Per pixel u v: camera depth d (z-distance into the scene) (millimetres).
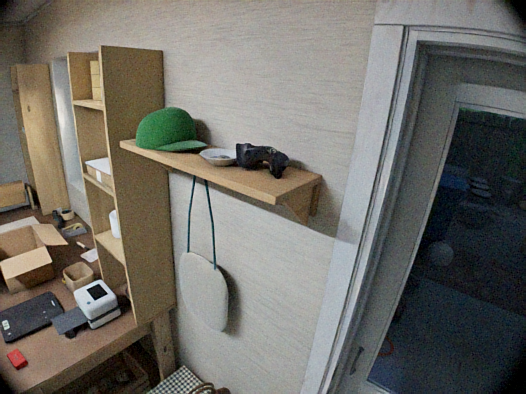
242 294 990
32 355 955
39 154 1872
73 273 1373
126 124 898
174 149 755
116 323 1176
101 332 1120
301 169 699
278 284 859
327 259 719
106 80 804
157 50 903
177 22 844
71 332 1062
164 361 1415
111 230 1273
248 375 1117
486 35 396
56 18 1504
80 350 1023
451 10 410
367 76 531
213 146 869
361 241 641
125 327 1162
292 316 857
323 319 763
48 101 1821
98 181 1038
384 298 838
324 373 824
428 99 632
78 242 1702
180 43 859
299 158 694
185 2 800
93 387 1469
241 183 572
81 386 1471
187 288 1072
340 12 539
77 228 1797
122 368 1677
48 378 882
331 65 583
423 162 676
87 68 1002
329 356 789
